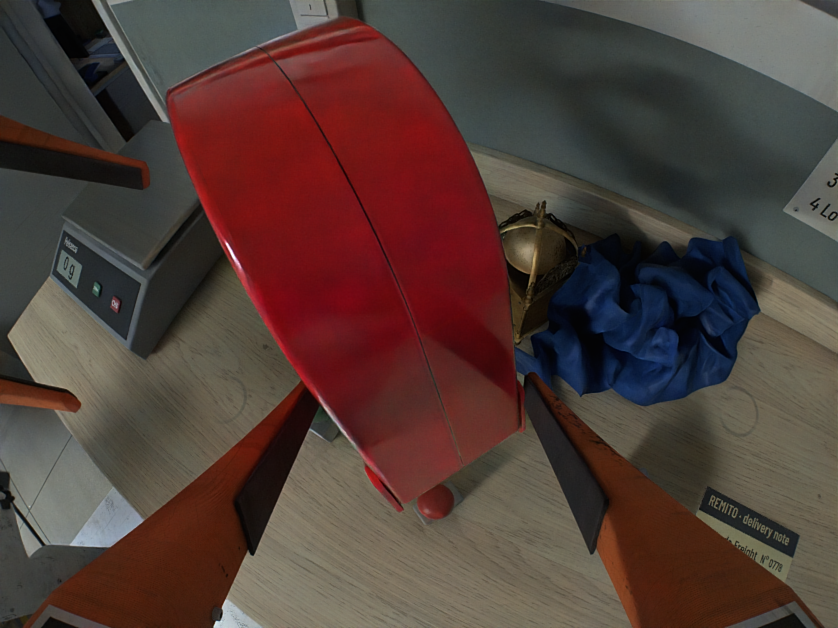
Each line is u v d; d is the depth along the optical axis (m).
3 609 0.256
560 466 0.101
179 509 0.066
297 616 0.339
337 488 0.401
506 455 0.405
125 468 0.420
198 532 0.062
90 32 2.297
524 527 0.369
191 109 0.074
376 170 0.078
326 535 0.379
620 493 0.074
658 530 0.061
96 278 0.479
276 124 0.074
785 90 0.251
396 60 0.081
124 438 0.439
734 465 0.367
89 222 0.486
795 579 0.294
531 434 0.412
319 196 0.075
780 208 0.342
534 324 0.443
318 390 0.088
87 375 0.486
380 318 0.087
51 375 0.491
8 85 0.993
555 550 0.355
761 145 0.306
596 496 0.077
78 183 1.483
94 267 0.482
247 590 0.353
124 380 0.478
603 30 0.311
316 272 0.078
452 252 0.088
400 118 0.079
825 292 0.374
